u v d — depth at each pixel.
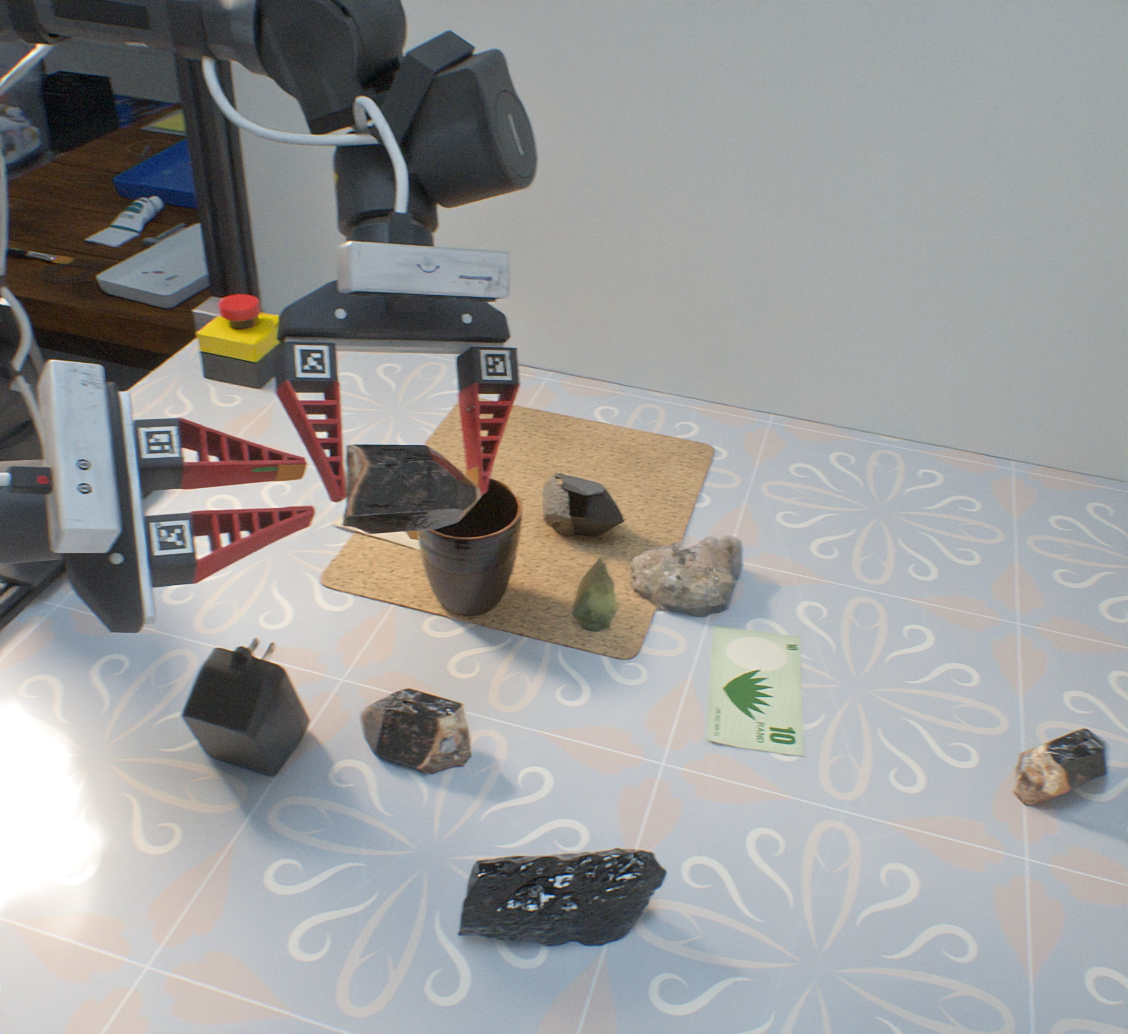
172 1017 0.613
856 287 1.075
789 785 0.770
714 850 0.722
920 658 0.882
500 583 0.867
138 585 0.548
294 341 0.620
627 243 1.118
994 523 1.037
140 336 1.437
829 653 0.881
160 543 0.562
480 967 0.647
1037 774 0.760
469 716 0.806
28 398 0.856
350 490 0.623
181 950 0.646
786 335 1.124
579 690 0.833
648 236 1.107
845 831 0.740
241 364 1.149
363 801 0.739
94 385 0.530
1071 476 1.110
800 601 0.931
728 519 1.020
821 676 0.859
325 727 0.790
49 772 0.745
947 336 1.076
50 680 0.812
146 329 1.428
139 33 0.627
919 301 1.065
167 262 1.556
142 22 0.623
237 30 0.607
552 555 0.959
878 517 1.035
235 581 0.913
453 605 0.874
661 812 0.745
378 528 0.637
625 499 1.033
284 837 0.713
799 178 1.033
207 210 1.192
